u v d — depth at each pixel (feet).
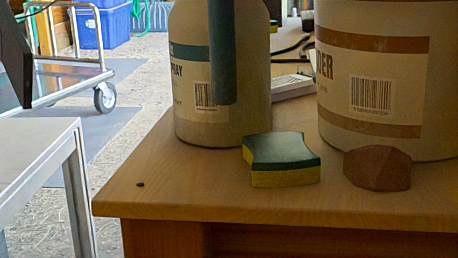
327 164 2.088
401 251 1.982
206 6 2.101
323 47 2.139
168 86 13.922
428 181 1.925
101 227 7.521
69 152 3.799
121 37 18.826
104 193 1.927
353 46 1.998
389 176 1.852
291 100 2.839
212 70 1.950
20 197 3.088
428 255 1.972
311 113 2.639
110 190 1.947
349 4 1.959
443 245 1.951
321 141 2.304
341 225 1.772
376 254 2.000
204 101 2.191
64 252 6.974
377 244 1.987
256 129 2.274
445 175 1.965
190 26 2.114
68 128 3.775
